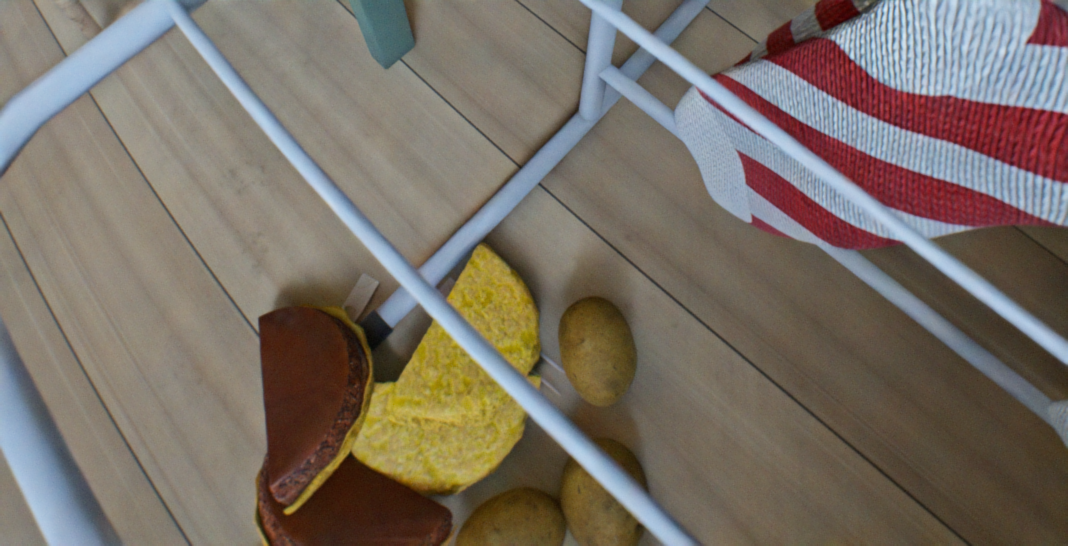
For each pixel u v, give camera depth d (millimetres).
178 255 592
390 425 481
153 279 578
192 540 457
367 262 595
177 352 541
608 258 598
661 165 652
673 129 543
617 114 685
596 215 623
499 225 617
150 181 635
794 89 230
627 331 512
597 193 636
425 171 649
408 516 427
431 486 459
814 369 535
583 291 581
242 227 611
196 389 523
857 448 496
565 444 105
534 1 768
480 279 547
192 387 524
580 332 501
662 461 496
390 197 632
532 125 678
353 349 490
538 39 738
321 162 652
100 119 675
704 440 505
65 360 531
